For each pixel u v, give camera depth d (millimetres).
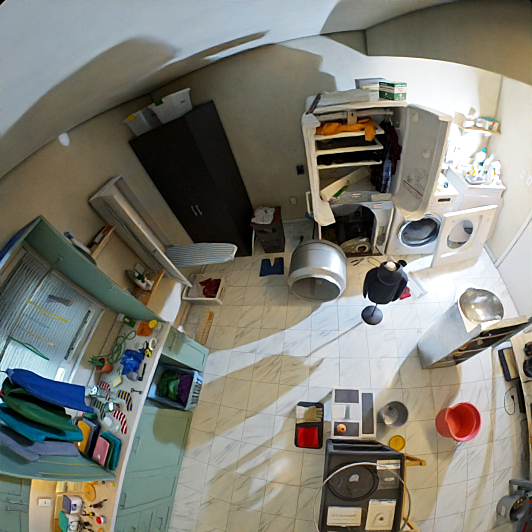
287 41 1505
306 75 1763
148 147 1878
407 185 1600
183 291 2762
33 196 1008
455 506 790
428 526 771
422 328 1892
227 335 2456
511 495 534
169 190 2317
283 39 1411
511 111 1166
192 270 2986
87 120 1335
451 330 1212
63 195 1245
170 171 2103
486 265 2035
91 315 1553
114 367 1495
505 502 516
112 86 814
